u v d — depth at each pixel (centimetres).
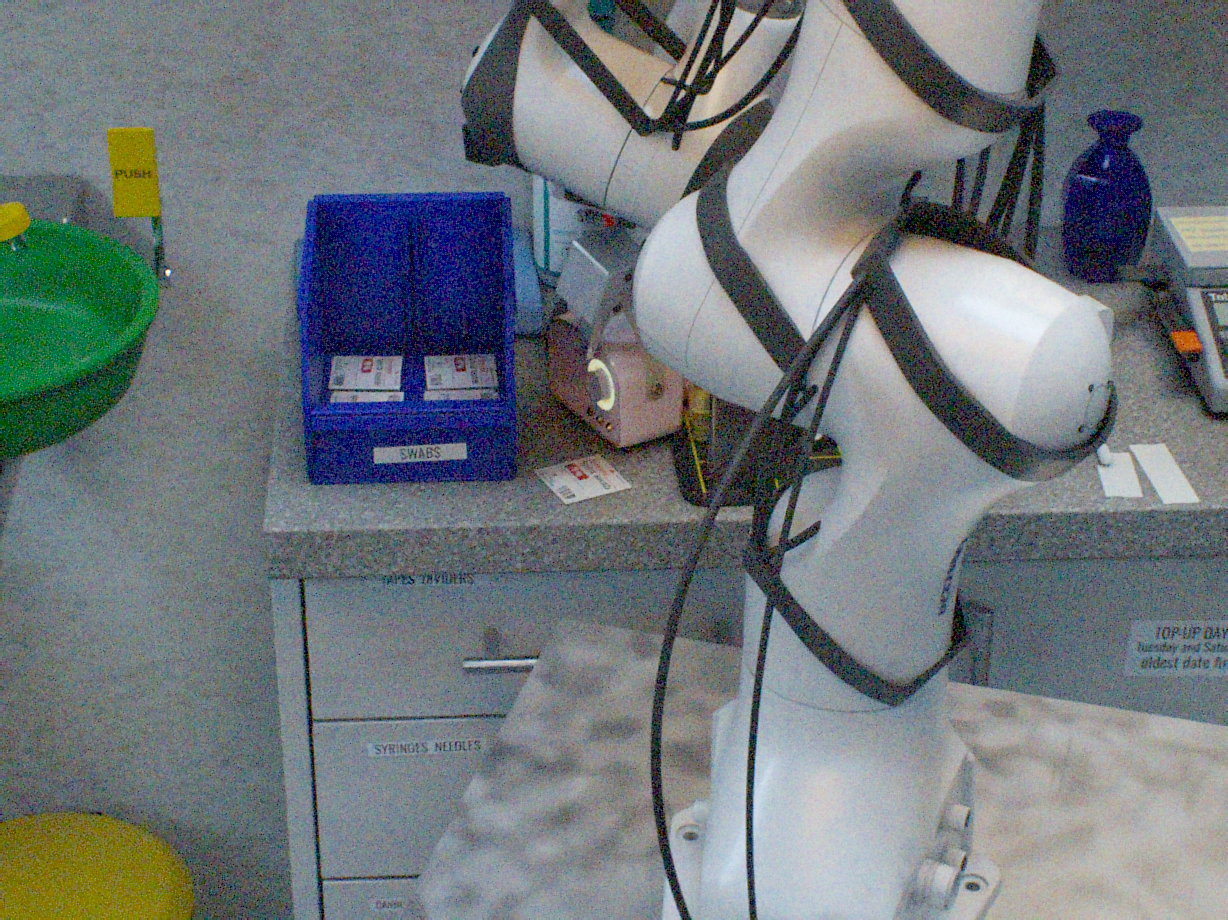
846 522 130.4
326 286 191.4
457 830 150.5
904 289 125.7
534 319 198.0
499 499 176.6
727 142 156.5
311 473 177.9
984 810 152.5
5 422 178.2
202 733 235.4
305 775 187.9
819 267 127.8
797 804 137.1
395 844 191.5
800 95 126.0
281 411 186.9
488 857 148.4
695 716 160.4
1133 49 208.2
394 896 193.9
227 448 221.2
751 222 128.0
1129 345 196.8
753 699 127.7
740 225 128.6
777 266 128.1
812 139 125.2
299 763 187.4
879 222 130.6
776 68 139.9
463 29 204.0
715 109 156.8
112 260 195.9
